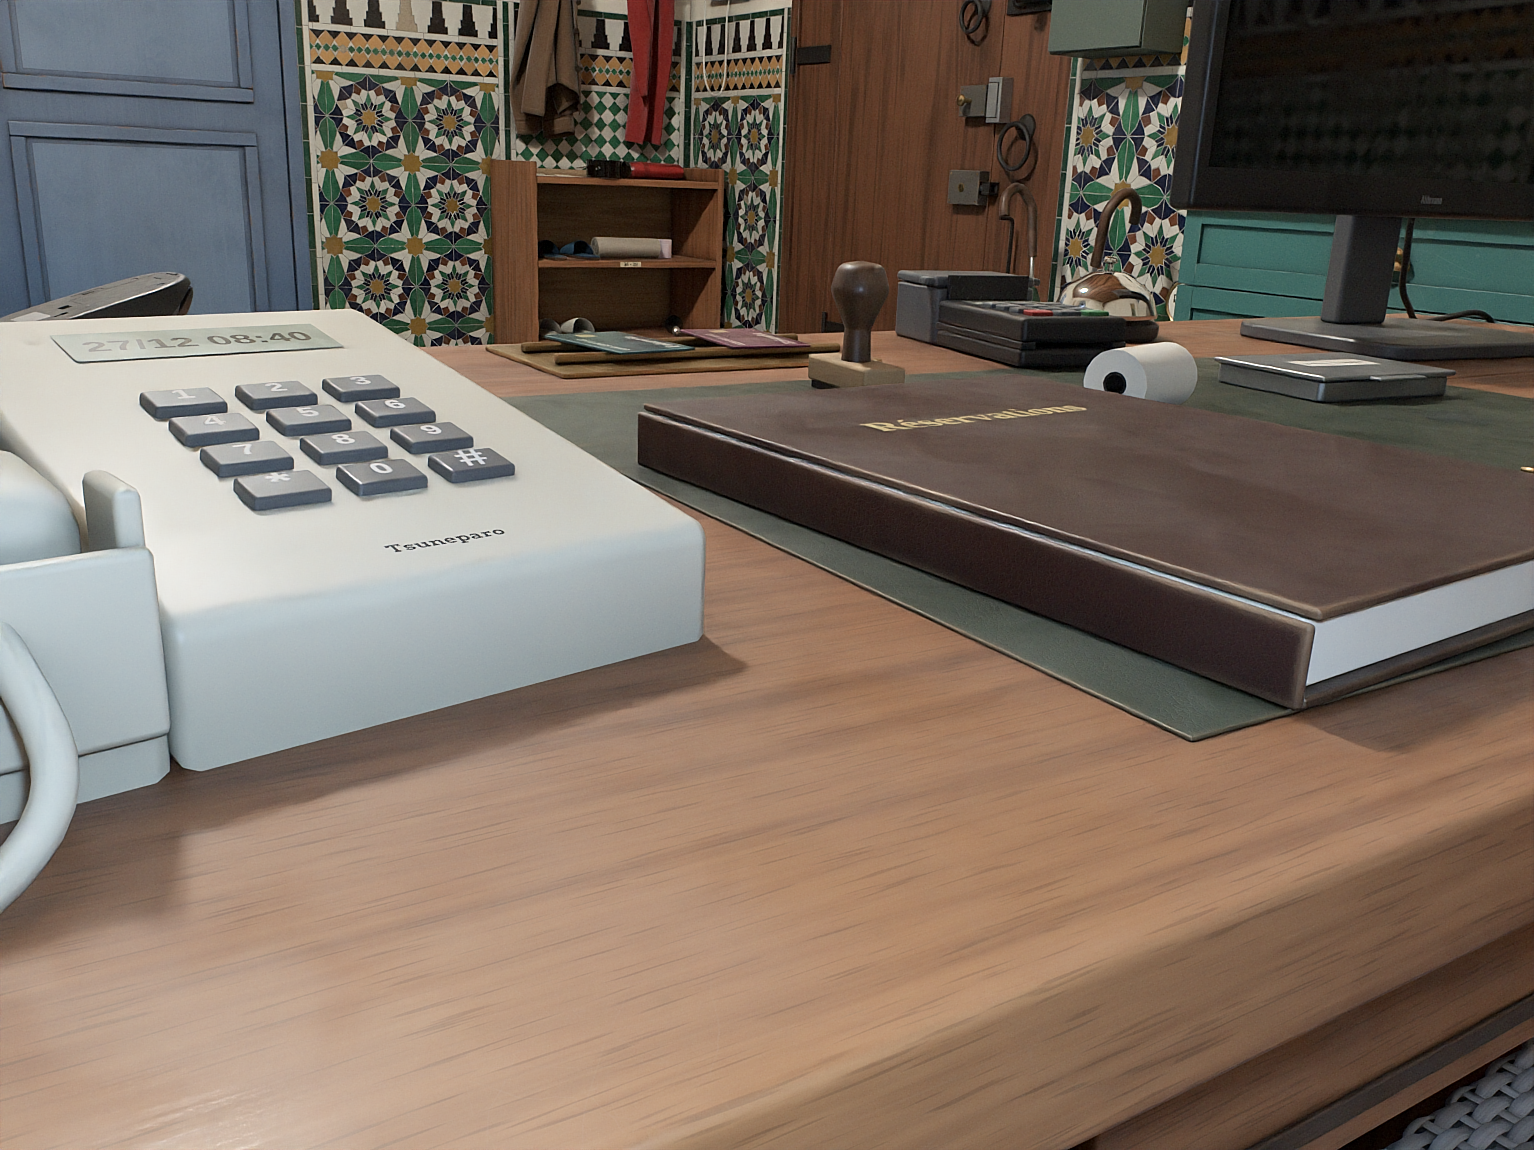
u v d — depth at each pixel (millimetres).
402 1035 176
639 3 3998
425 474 319
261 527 279
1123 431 493
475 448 340
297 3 3605
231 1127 158
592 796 244
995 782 257
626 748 265
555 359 749
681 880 217
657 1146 159
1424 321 1147
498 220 4006
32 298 3452
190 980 185
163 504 281
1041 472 416
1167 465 435
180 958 190
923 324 941
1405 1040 351
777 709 288
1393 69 974
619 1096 166
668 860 223
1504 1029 379
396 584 268
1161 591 319
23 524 222
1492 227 1827
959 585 377
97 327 378
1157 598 321
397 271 3946
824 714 286
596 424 591
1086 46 2691
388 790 243
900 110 3419
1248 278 2172
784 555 404
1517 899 271
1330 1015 241
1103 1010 202
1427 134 1008
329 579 263
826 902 212
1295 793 258
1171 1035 214
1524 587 359
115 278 3553
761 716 284
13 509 222
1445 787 263
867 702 294
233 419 323
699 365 770
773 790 250
